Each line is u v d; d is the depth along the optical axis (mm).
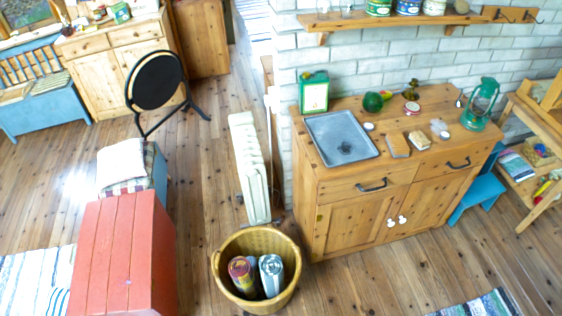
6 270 1508
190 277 1531
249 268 1184
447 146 1033
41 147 2360
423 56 1200
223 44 2752
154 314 1112
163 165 1871
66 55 2018
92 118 2609
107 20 2040
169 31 2343
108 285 1095
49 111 2324
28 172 2140
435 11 939
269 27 3804
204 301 1437
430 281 1436
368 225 1347
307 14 960
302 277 1513
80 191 1979
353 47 1106
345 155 1021
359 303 1394
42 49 2248
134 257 1189
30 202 1912
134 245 1230
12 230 1731
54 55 2286
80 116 2456
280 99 1210
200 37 2648
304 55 1089
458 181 1269
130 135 2392
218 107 2592
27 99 2154
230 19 3282
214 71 2936
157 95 2034
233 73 2997
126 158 1512
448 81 1336
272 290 1276
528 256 1452
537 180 1617
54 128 2548
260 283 1490
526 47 1280
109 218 1333
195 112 2560
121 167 1473
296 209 1648
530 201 1512
